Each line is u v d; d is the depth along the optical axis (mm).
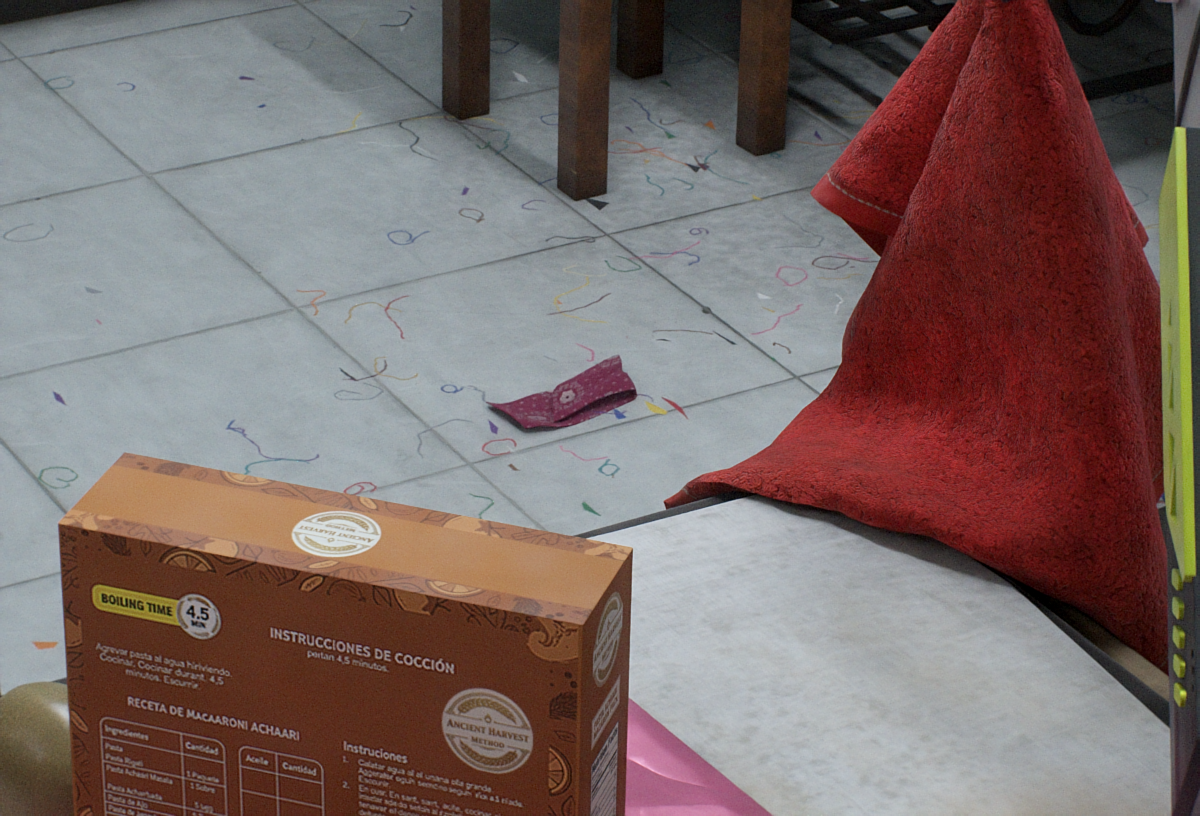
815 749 996
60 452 2801
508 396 2900
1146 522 1078
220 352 2956
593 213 3208
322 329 2996
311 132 3350
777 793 976
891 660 1037
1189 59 726
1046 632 1053
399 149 3321
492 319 3020
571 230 3176
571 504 2748
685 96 3445
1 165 3269
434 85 3454
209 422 2850
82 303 3028
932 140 1126
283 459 2797
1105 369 1074
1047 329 1083
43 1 3575
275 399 2886
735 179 3279
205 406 2873
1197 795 669
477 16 3341
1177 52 758
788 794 976
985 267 1102
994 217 1095
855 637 1048
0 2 3551
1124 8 3201
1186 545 666
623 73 3491
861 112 3421
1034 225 1083
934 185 1117
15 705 923
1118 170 3316
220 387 2902
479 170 3284
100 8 3606
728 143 3350
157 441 2820
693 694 1019
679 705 1014
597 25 3159
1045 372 1085
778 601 1065
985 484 1099
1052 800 976
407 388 2908
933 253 1121
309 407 2876
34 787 912
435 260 3117
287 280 3076
